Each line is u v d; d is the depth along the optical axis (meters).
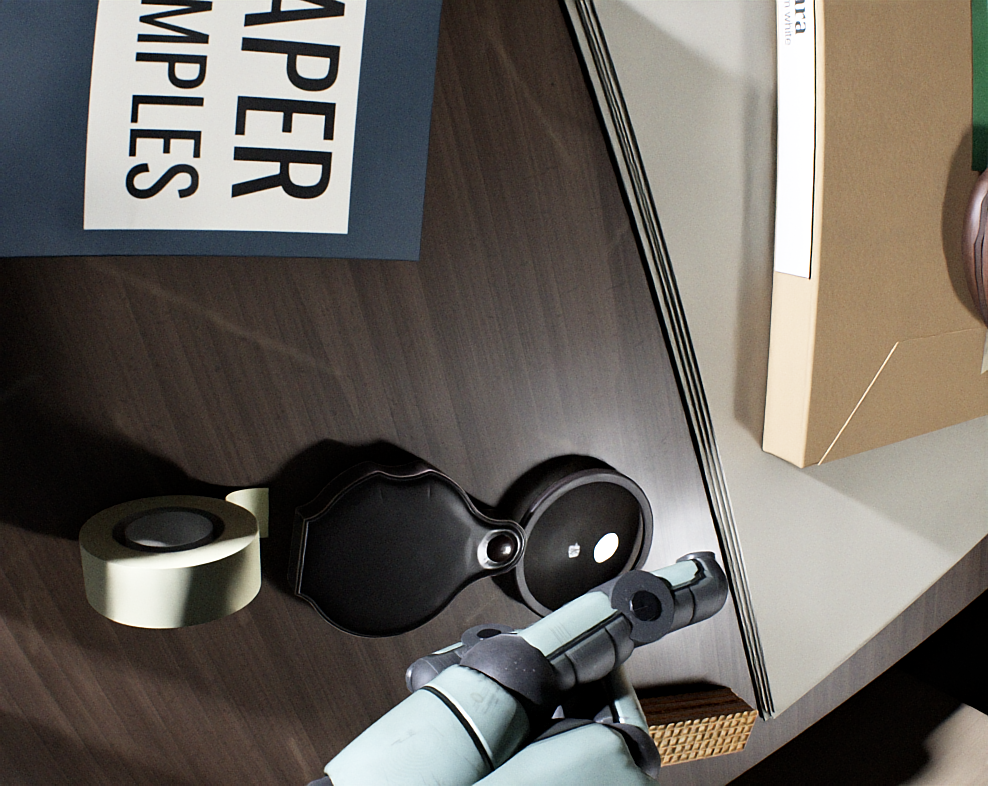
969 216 0.346
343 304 0.277
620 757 0.158
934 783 0.562
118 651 0.277
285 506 0.290
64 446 0.249
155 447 0.263
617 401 0.340
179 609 0.225
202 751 0.304
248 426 0.275
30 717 0.268
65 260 0.233
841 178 0.314
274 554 0.293
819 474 0.399
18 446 0.242
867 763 0.600
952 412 0.394
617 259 0.319
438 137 0.273
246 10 0.212
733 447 0.366
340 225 0.244
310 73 0.226
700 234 0.323
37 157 0.200
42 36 0.189
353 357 0.285
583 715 0.177
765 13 0.305
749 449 0.371
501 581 0.341
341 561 0.289
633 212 0.313
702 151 0.312
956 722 0.605
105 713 0.281
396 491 0.291
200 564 0.225
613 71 0.287
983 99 0.341
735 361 0.351
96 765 0.285
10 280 0.227
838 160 0.311
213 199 0.225
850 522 0.423
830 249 0.322
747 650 0.428
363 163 0.241
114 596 0.223
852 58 0.299
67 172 0.205
